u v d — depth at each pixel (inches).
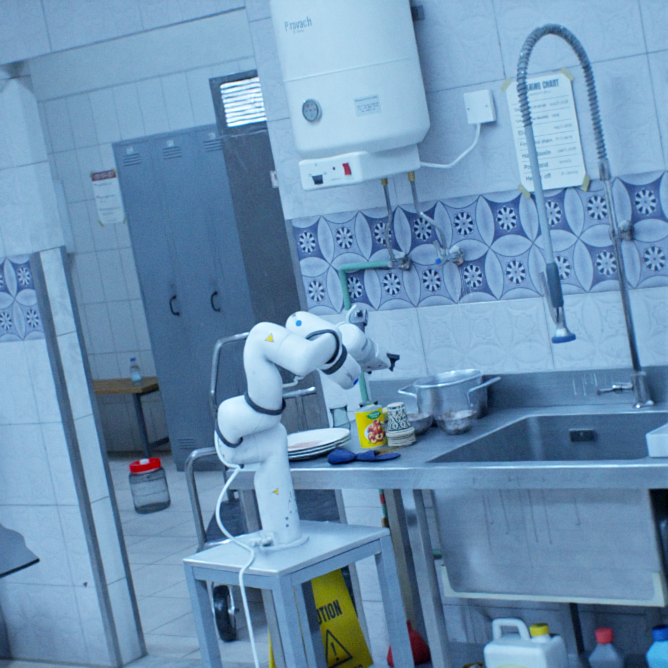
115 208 428.90
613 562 177.22
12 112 258.16
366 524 230.23
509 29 201.49
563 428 201.81
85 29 243.49
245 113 354.24
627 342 200.32
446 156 210.48
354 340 192.71
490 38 203.31
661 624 181.81
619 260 195.24
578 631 210.08
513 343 210.03
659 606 192.84
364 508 229.88
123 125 421.84
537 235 204.84
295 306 356.49
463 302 213.32
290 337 180.00
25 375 266.34
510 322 209.68
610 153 196.69
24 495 272.31
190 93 406.39
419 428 203.95
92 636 269.15
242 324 385.37
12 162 258.35
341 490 231.66
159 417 434.77
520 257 206.92
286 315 358.48
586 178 198.85
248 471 202.77
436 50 208.26
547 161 201.58
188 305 394.36
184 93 407.54
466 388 206.32
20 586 277.51
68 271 264.05
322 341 180.75
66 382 262.81
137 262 401.58
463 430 200.62
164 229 394.14
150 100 414.67
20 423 269.37
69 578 269.71
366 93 199.00
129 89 418.17
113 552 267.63
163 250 395.67
